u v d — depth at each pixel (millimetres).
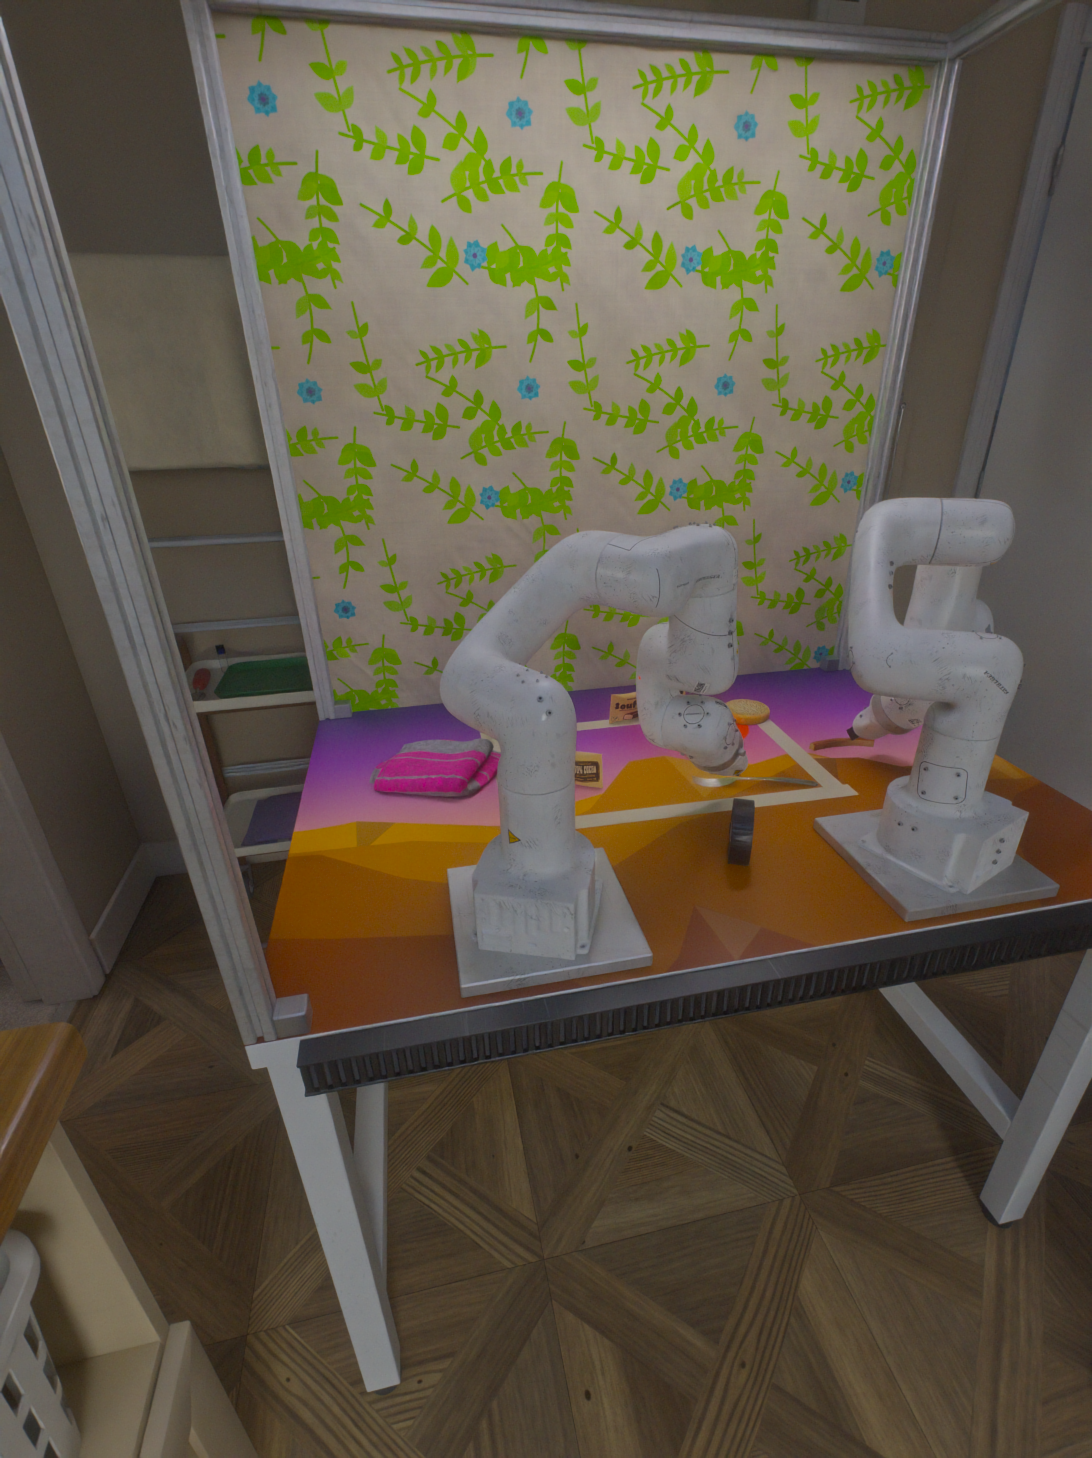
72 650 1808
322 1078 653
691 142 1065
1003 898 808
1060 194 1777
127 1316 626
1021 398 1970
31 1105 440
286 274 1033
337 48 937
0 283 380
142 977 1760
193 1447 664
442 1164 1316
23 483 1628
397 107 976
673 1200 1251
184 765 521
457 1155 1331
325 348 1084
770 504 1346
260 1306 1114
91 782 1827
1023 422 1984
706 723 864
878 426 1302
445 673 729
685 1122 1384
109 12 1328
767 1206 1239
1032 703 2196
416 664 1341
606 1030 705
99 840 1834
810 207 1136
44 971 1639
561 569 769
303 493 1168
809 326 1217
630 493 1281
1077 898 825
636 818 996
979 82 1688
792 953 756
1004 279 1856
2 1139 415
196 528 1748
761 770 1118
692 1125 1378
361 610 1273
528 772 671
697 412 1242
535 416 1190
